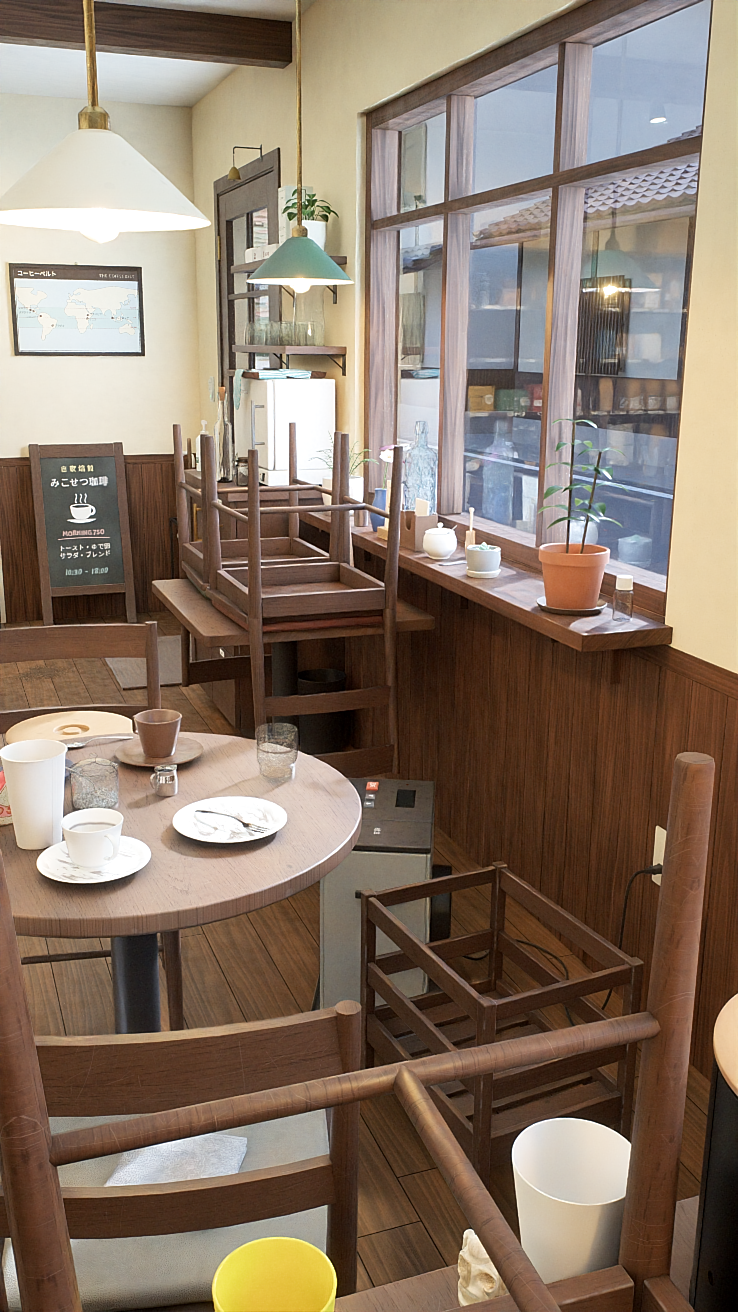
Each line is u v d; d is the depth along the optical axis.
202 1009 2.474
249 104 4.629
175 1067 1.001
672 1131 0.718
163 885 1.486
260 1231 1.262
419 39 3.088
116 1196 1.052
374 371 3.726
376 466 3.809
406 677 3.552
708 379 2.073
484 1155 1.804
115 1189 1.060
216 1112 0.618
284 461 3.842
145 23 3.892
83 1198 1.050
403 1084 0.642
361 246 3.662
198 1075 1.007
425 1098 0.629
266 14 3.967
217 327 5.375
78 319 5.598
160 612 6.096
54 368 5.626
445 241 3.137
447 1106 1.885
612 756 2.477
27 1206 0.585
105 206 1.388
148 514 5.957
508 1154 1.832
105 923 1.403
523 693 2.837
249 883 1.494
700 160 2.089
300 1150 1.389
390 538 2.771
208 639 2.754
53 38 3.809
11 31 3.762
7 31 3.758
